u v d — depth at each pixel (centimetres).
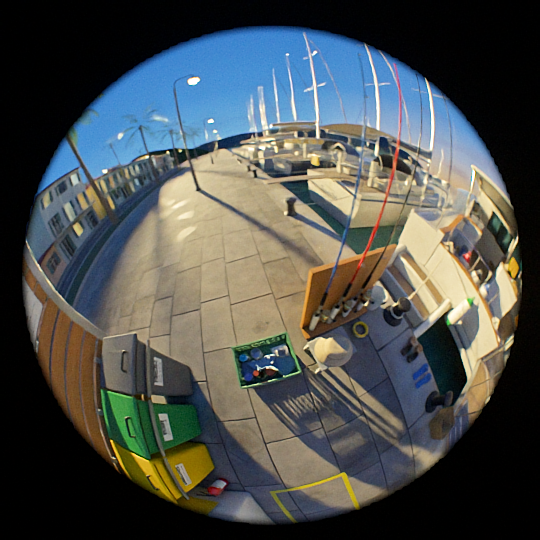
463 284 97.7
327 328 130.1
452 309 124.2
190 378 107.6
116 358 50.6
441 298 142.2
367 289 118.2
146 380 54.8
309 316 117.0
